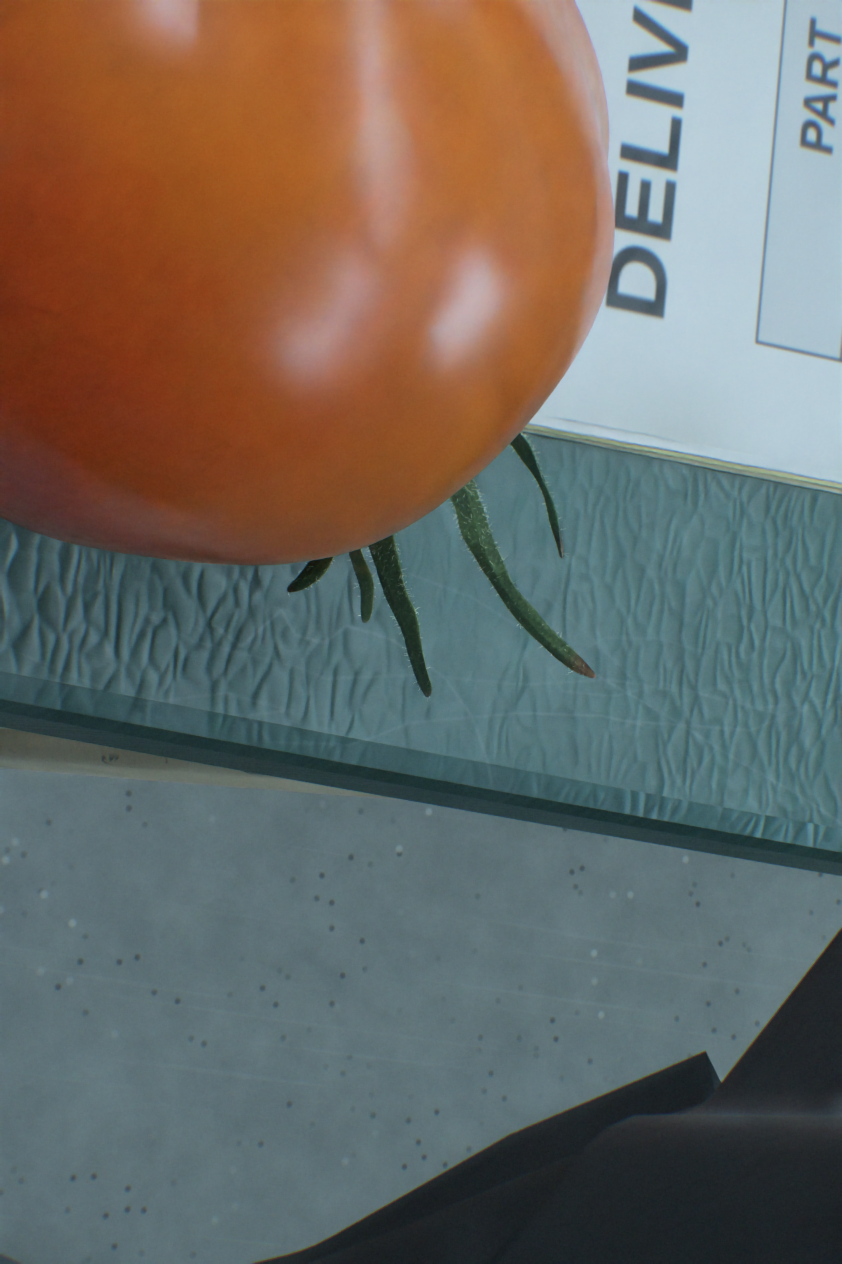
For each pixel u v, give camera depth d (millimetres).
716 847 297
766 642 283
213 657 255
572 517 273
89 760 840
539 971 1167
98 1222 1074
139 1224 1082
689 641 279
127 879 1081
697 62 278
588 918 1178
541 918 1168
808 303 284
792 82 283
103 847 1077
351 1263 104
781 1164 82
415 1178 1139
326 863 1121
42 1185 1063
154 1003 1086
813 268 284
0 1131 1055
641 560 276
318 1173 1118
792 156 283
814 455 284
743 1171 82
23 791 1062
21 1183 1059
